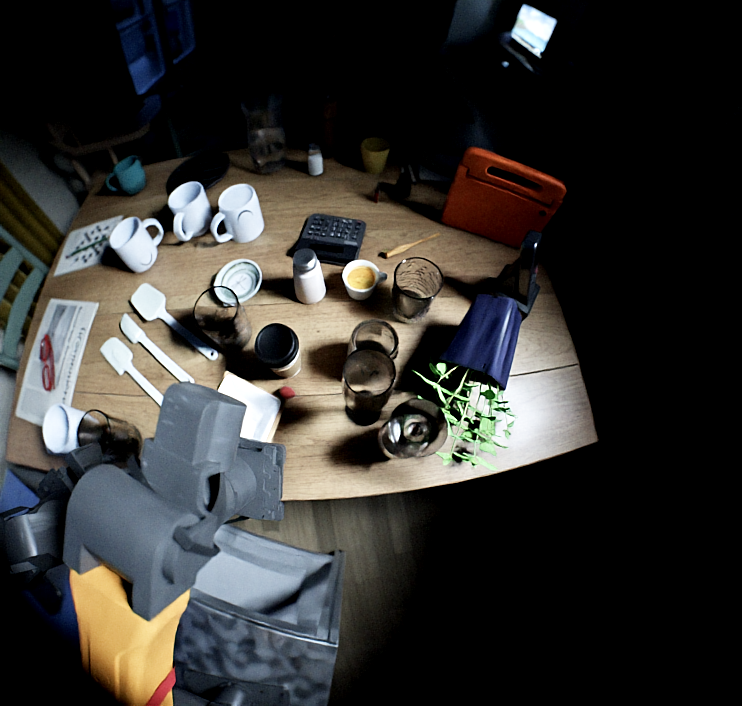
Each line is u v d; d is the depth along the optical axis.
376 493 0.435
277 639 0.295
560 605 0.914
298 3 2.813
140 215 0.556
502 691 0.536
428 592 0.899
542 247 1.828
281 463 0.277
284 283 0.563
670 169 1.239
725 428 1.533
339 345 0.533
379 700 0.595
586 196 1.972
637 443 1.360
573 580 0.981
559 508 1.147
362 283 0.556
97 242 0.485
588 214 2.131
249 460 0.257
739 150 0.989
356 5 3.110
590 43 1.823
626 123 1.456
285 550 0.781
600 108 1.748
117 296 0.460
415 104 2.367
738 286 1.962
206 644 0.248
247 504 0.244
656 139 1.278
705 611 0.561
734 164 1.017
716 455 1.415
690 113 1.005
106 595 0.061
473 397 0.540
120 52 0.754
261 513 0.244
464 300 0.627
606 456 1.299
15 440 0.246
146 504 0.102
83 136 0.844
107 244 0.496
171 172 0.634
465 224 0.693
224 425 0.180
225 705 0.162
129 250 0.435
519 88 2.509
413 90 0.896
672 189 1.276
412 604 0.864
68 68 0.566
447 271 0.651
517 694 0.508
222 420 0.179
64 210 0.832
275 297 0.547
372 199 0.703
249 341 0.499
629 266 1.976
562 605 0.915
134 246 0.441
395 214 0.695
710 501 1.250
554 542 1.067
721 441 1.475
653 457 1.337
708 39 0.933
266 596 0.609
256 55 2.224
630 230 1.629
